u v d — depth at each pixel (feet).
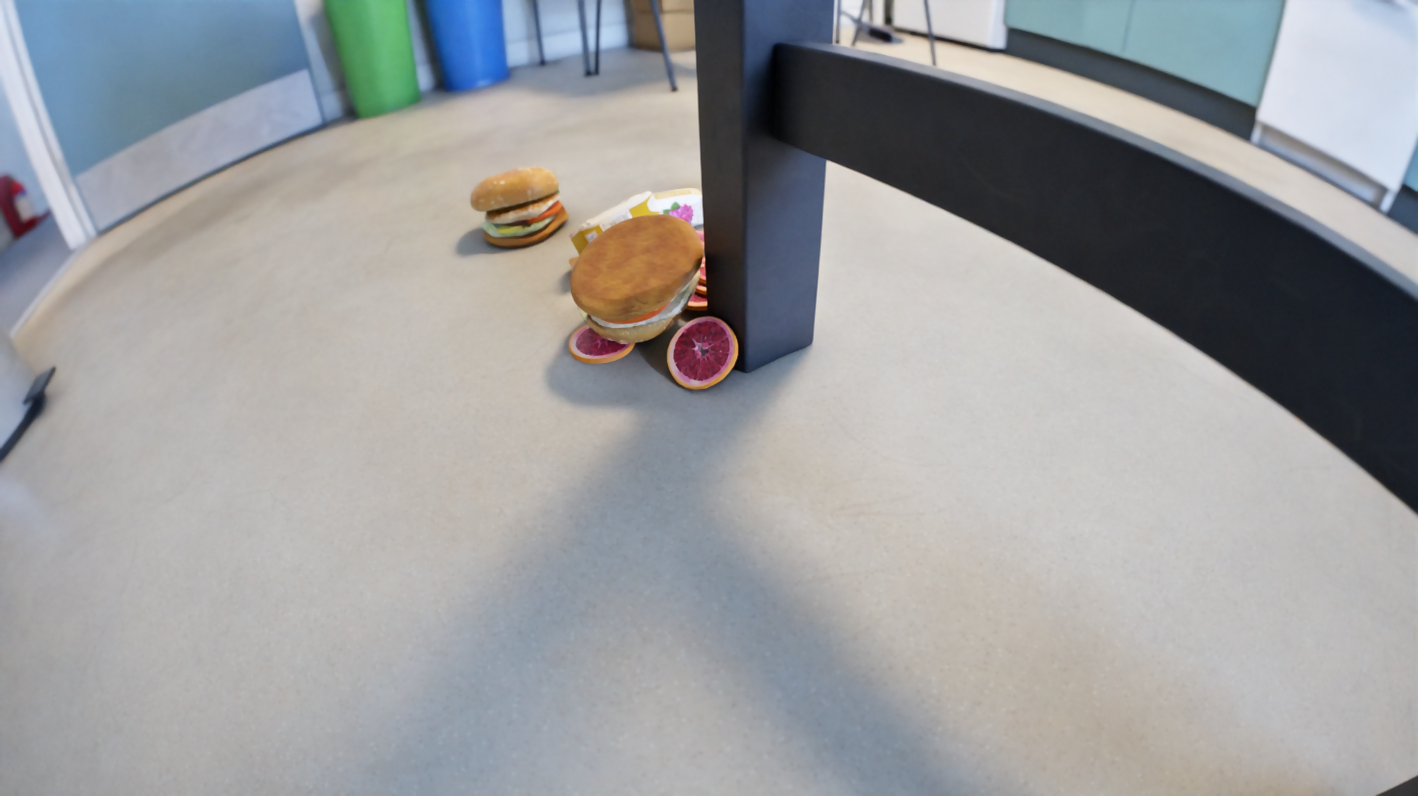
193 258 2.669
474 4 4.870
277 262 2.430
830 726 0.921
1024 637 1.021
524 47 6.243
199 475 1.340
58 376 1.801
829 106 1.042
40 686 0.733
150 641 0.921
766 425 1.489
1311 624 0.917
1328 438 0.498
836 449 1.422
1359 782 0.610
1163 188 0.596
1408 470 0.402
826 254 2.175
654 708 0.952
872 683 0.978
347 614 1.058
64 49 2.499
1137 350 1.724
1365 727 0.691
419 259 2.282
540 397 1.584
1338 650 0.848
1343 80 3.491
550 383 1.628
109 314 2.249
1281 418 1.451
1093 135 0.648
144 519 1.196
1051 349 1.723
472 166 3.216
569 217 2.501
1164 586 1.066
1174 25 4.961
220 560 1.126
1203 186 0.547
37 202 6.175
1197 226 0.576
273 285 2.234
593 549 1.212
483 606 1.099
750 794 0.834
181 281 2.429
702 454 1.417
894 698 0.953
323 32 4.709
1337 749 0.683
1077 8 5.916
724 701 0.963
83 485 1.273
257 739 0.814
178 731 0.779
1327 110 3.819
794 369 1.656
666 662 1.021
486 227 2.296
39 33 2.197
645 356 1.712
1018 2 6.574
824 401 1.553
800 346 1.711
